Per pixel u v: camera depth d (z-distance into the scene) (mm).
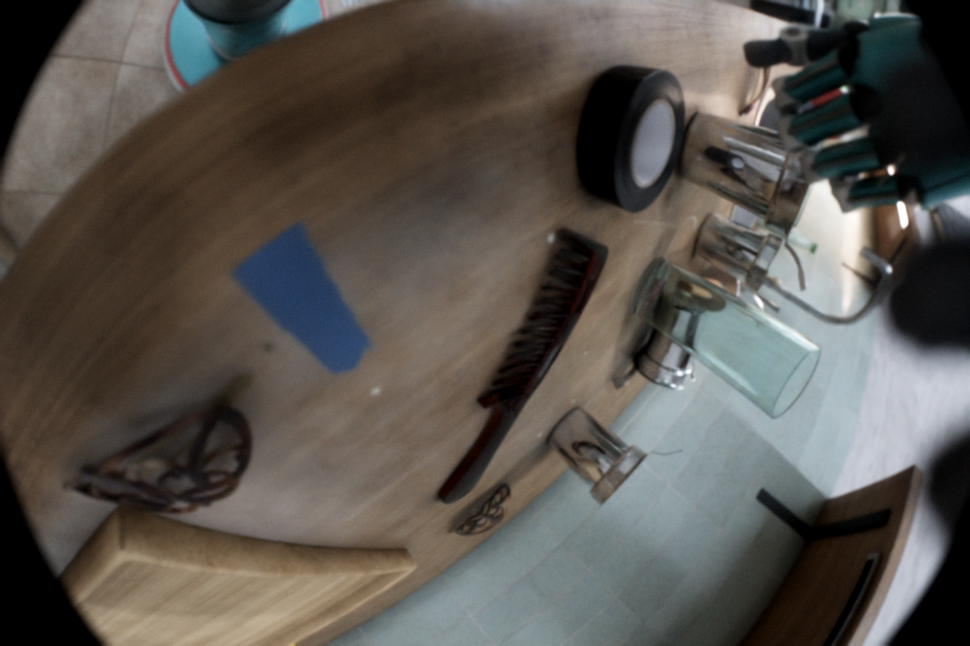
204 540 82
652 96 101
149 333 53
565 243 149
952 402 280
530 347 181
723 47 151
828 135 58
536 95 93
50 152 236
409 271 101
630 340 320
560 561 421
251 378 79
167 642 86
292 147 60
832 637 114
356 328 98
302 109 56
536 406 240
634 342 336
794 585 253
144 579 64
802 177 118
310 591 171
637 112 100
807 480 375
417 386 135
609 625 333
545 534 456
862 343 485
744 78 200
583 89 104
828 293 600
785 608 229
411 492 188
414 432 152
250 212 61
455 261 112
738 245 269
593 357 266
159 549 59
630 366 389
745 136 142
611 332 263
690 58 134
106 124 327
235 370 76
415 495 194
